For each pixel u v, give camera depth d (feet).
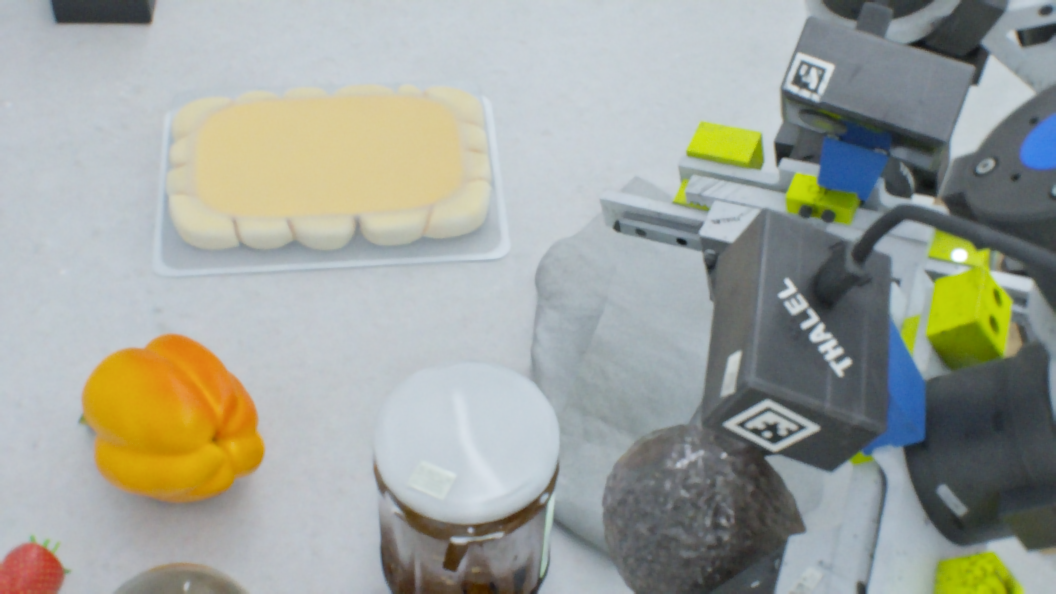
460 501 2.007
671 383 2.497
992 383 1.447
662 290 2.749
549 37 3.302
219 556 2.392
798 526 1.731
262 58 3.216
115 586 2.348
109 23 3.266
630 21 3.350
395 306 2.759
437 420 2.096
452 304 2.768
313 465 2.516
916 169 2.019
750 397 1.313
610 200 2.096
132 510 2.443
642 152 3.064
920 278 1.796
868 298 1.399
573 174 3.012
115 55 3.205
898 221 1.279
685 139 3.095
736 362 1.332
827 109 1.744
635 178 2.976
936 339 1.603
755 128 3.126
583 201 2.962
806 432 1.343
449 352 2.691
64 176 2.953
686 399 2.492
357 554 2.404
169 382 2.262
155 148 3.017
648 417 2.469
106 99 3.109
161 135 3.043
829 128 1.809
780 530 1.691
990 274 1.629
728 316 1.401
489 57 3.248
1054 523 1.379
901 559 1.414
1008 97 3.224
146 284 2.772
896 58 1.723
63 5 3.221
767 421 1.339
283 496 2.472
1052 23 2.063
